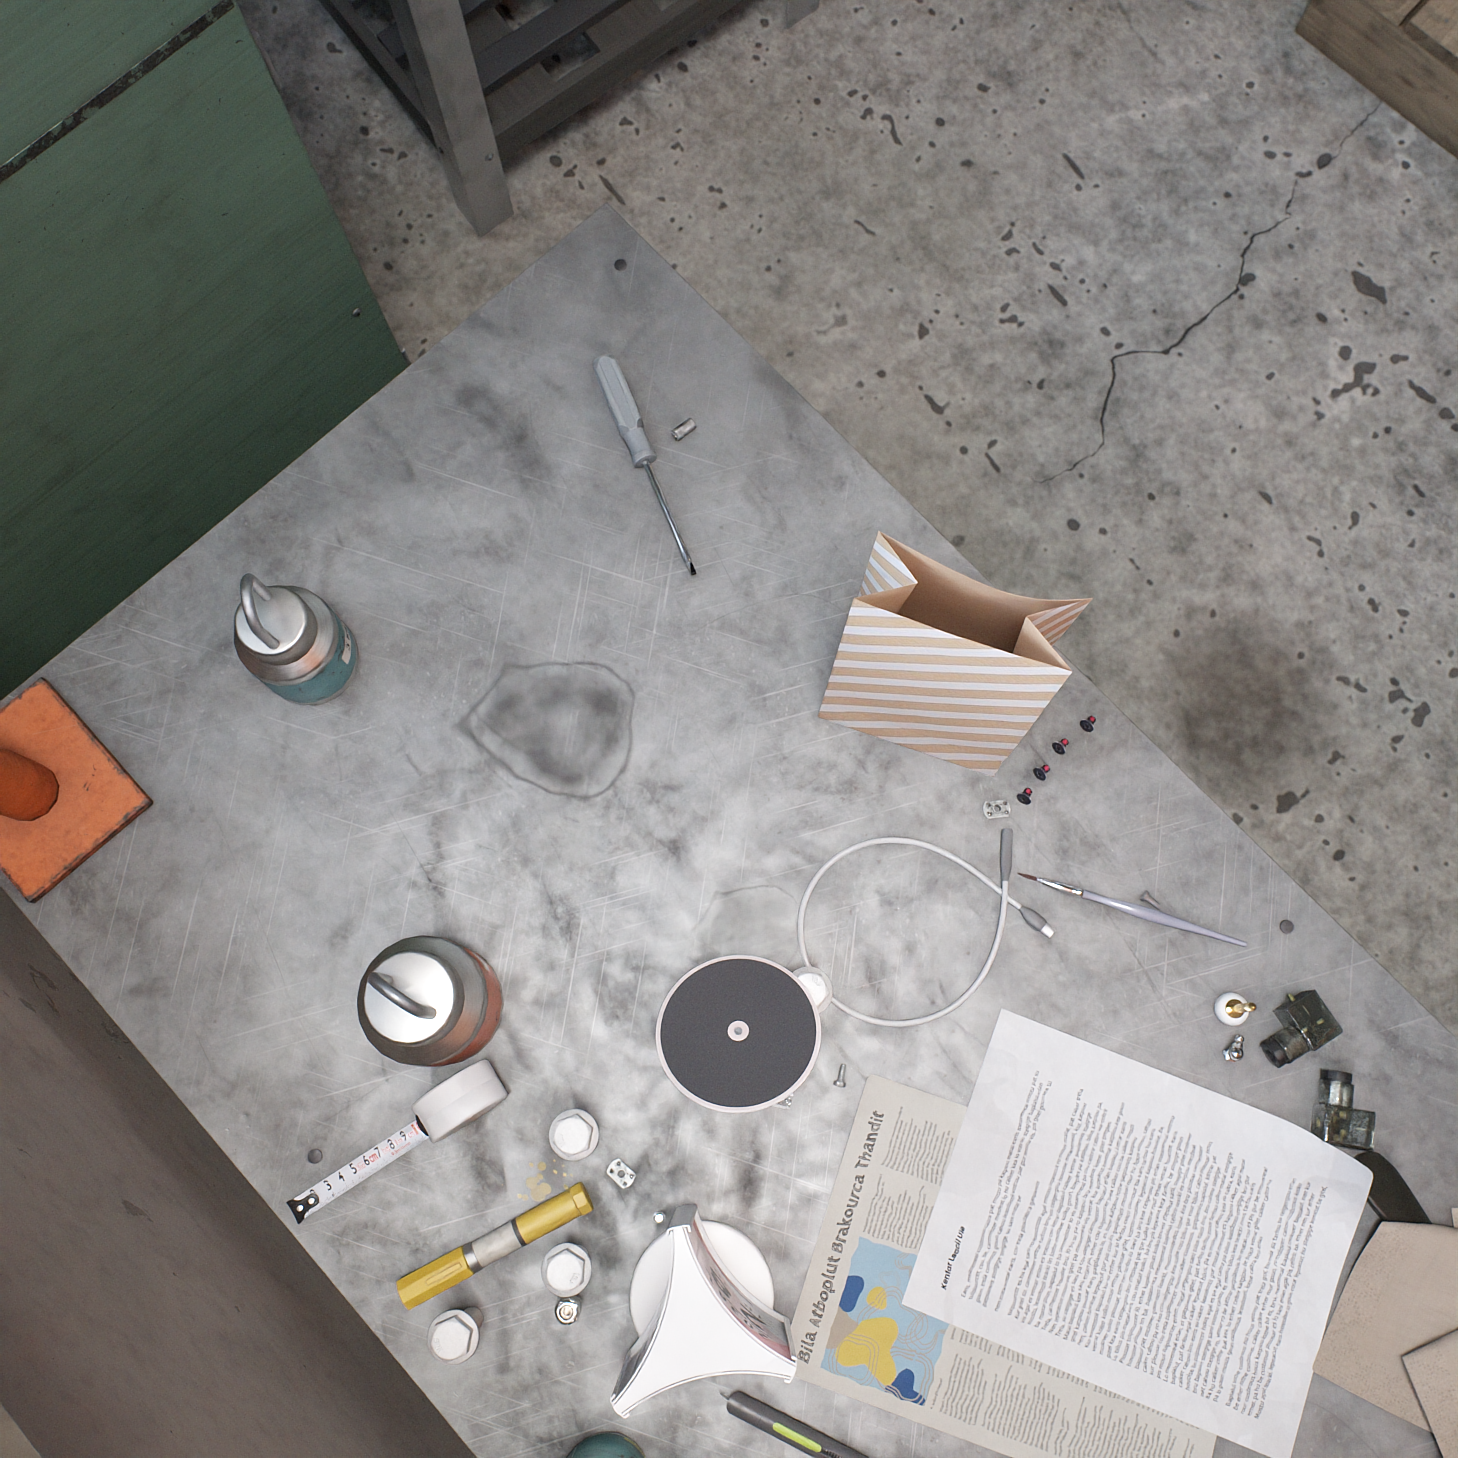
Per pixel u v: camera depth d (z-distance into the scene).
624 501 1.192
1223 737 1.973
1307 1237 1.071
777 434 1.206
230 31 1.102
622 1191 1.075
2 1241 0.813
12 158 1.045
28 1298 0.790
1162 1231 1.071
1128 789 1.144
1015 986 1.110
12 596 1.427
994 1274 1.063
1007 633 1.043
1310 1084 1.097
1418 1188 1.081
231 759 1.142
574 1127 1.003
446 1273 1.040
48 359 1.220
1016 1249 1.067
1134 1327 1.056
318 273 1.394
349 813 1.134
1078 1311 1.058
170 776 1.138
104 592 1.537
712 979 1.025
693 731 1.150
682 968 1.110
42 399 1.250
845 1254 1.066
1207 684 1.989
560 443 1.202
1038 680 0.945
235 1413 0.887
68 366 1.243
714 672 1.161
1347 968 1.116
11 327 1.164
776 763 1.146
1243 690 1.987
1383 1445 1.043
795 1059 0.992
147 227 1.189
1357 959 1.117
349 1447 0.986
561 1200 1.055
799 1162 1.080
